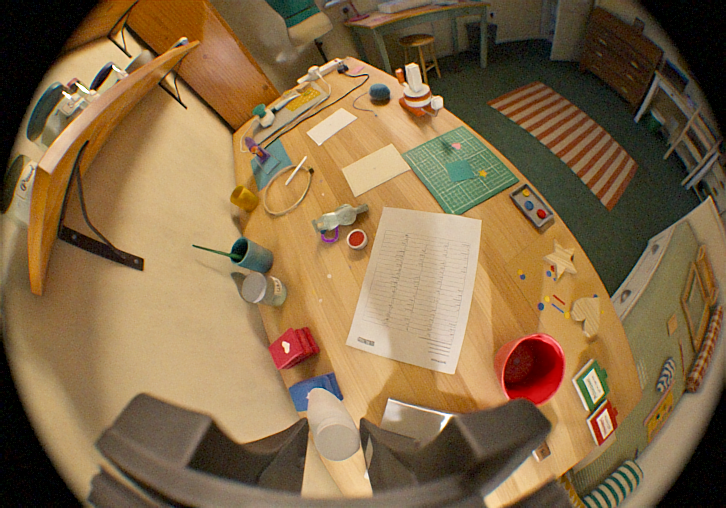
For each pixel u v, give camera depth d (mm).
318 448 85
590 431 203
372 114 573
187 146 467
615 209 842
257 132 730
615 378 217
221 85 629
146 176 289
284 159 622
